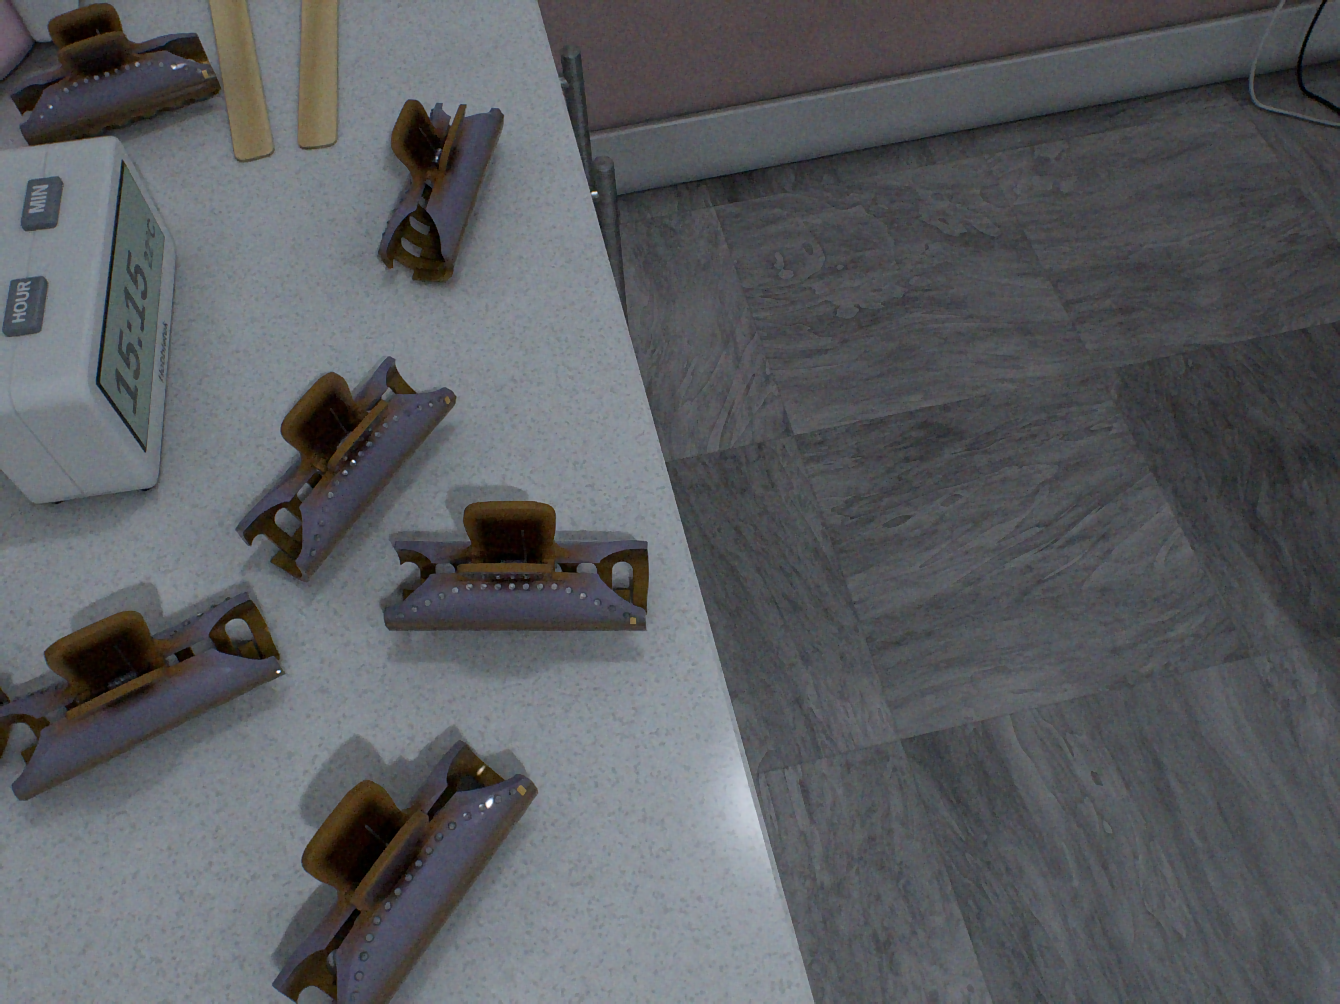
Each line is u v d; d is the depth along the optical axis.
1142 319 1.634
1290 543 1.447
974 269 1.691
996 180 1.781
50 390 0.403
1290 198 1.743
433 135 0.510
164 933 0.373
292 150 0.556
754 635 1.405
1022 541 1.460
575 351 0.489
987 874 1.254
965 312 1.650
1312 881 1.240
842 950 1.219
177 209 0.539
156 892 0.380
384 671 0.417
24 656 0.425
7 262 0.432
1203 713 1.338
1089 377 1.586
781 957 0.364
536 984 0.362
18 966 0.369
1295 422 1.539
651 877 0.378
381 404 0.417
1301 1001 1.180
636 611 0.401
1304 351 1.597
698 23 1.583
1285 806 1.281
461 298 0.506
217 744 0.405
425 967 0.365
